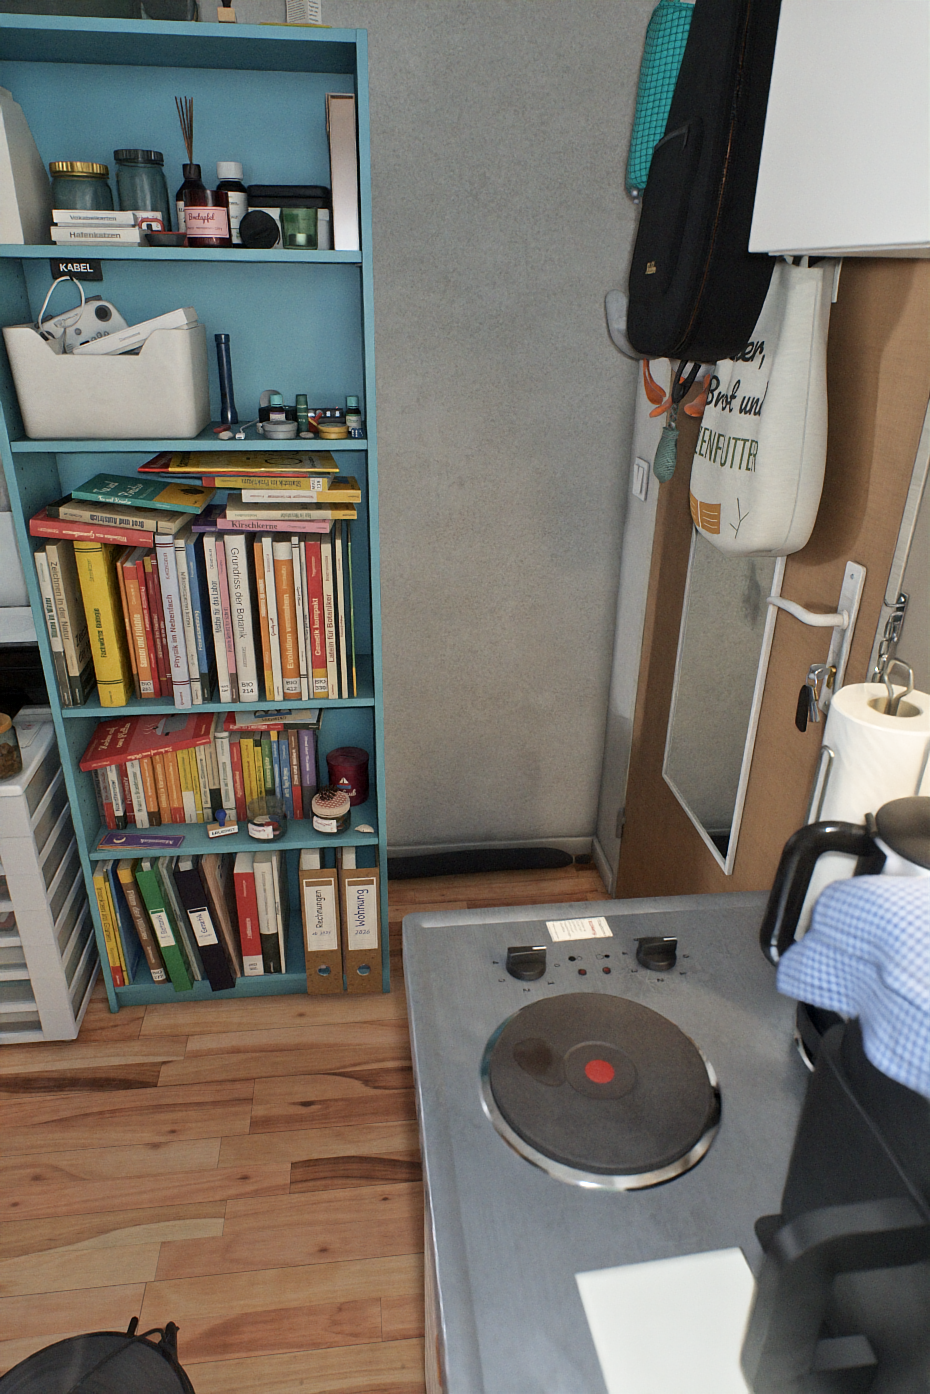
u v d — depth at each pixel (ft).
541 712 7.585
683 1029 2.638
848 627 3.795
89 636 5.238
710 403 4.178
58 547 5.062
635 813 6.898
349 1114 5.625
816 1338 1.598
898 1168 1.573
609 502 6.886
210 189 4.969
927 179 1.792
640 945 2.869
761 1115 2.370
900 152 1.874
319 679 5.522
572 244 6.098
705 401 4.475
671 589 5.940
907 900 1.606
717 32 3.303
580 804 8.023
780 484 3.688
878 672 3.566
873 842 2.299
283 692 5.590
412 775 7.696
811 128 2.220
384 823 5.968
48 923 5.688
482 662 7.327
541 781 7.873
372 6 5.419
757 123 3.286
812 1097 1.860
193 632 5.276
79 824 5.705
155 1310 4.547
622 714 7.215
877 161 1.955
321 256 4.521
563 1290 1.953
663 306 3.617
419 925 3.036
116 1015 6.350
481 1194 2.155
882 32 1.920
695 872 5.704
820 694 4.048
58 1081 5.826
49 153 4.814
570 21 5.567
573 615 7.246
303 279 5.211
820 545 4.040
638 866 6.874
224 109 4.822
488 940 2.982
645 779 6.627
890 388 3.479
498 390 6.443
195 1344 4.405
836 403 3.864
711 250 3.497
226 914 6.277
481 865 7.816
